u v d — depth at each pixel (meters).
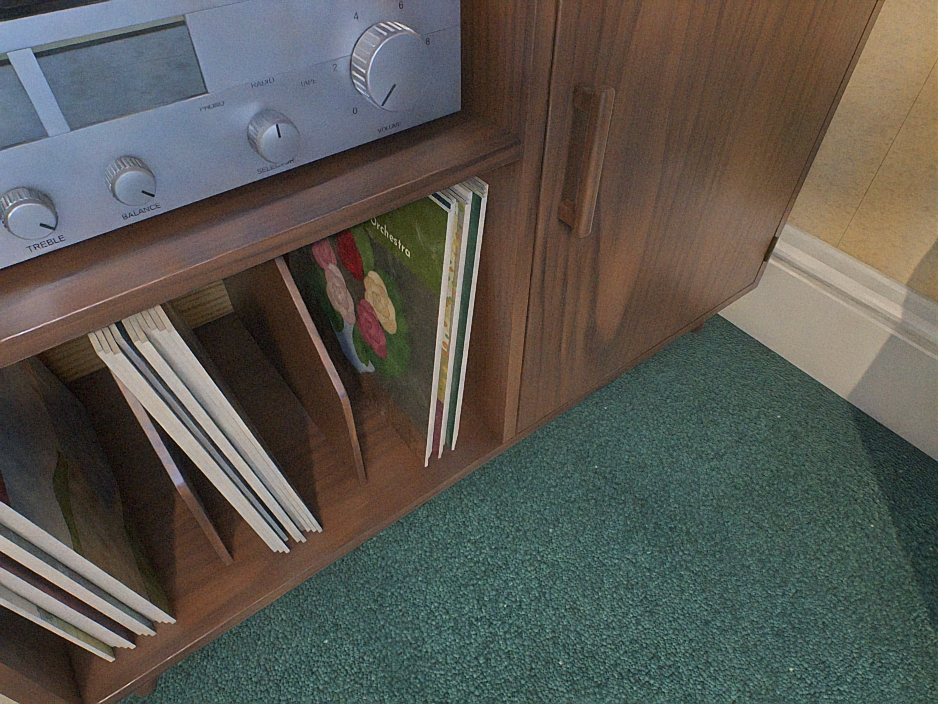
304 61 0.362
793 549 0.751
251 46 0.339
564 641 0.677
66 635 0.494
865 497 0.799
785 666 0.661
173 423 0.438
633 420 0.880
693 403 0.902
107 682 0.538
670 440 0.858
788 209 0.818
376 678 0.651
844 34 0.630
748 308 0.976
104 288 0.331
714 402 0.903
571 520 0.775
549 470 0.824
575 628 0.686
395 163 0.418
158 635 0.565
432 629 0.685
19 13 0.283
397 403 0.685
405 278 0.568
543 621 0.691
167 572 0.605
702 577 0.726
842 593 0.715
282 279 0.541
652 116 0.514
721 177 0.650
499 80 0.434
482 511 0.782
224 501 0.657
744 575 0.728
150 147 0.338
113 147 0.327
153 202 0.357
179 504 0.655
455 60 0.425
